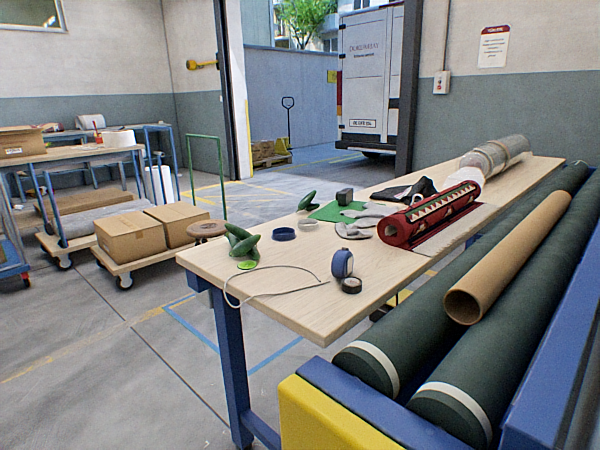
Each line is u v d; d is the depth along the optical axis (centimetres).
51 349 184.6
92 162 341.3
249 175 570.8
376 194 151.9
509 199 142.4
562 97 253.4
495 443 53.3
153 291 239.6
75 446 131.2
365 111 586.7
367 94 575.5
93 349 184.1
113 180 586.1
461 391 51.4
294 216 129.4
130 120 589.2
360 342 62.9
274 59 777.6
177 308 219.2
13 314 216.5
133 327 201.6
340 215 127.6
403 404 67.7
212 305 109.1
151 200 400.4
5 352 182.7
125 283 238.9
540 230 101.8
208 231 229.0
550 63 252.8
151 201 400.9
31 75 481.5
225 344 110.4
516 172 189.7
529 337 65.6
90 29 519.0
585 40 235.9
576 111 250.0
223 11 475.2
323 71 895.1
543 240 105.7
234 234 100.0
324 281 83.5
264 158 663.1
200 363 172.7
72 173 545.0
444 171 196.5
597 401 54.0
